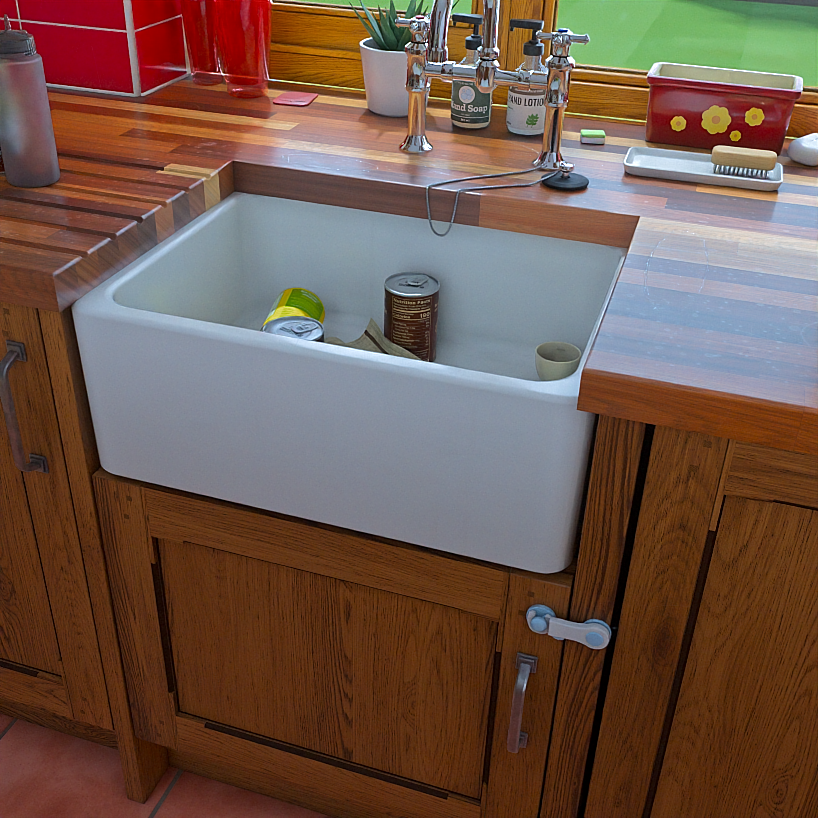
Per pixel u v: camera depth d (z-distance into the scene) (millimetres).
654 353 956
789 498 953
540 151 1488
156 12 1690
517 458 1019
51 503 1294
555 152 1411
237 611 1295
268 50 1787
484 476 1043
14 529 1357
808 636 1034
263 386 1077
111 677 1434
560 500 1031
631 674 1123
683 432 954
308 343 1051
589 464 1053
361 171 1389
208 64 1835
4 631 1481
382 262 1440
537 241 1351
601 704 1471
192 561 1276
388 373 1017
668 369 930
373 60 1577
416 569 1149
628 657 1113
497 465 1031
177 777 1618
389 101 1607
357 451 1081
